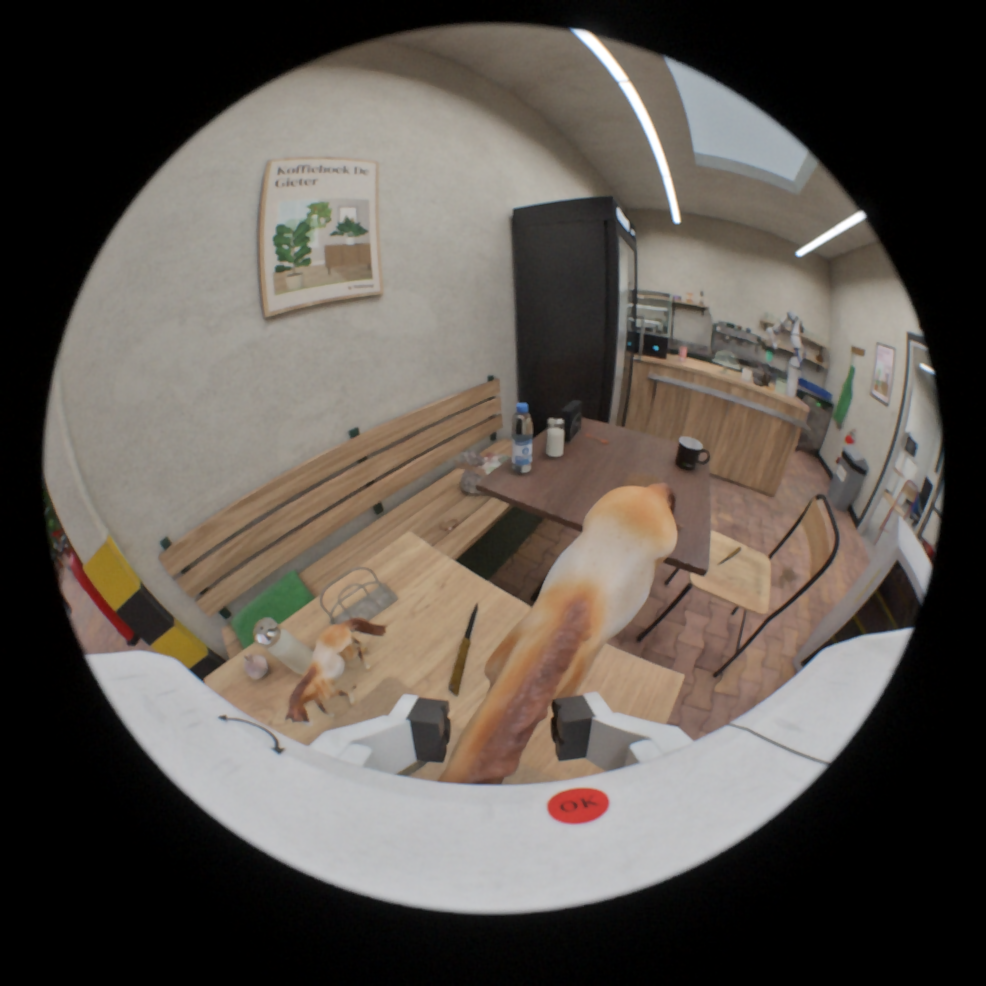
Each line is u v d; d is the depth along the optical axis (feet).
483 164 2.837
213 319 1.400
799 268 4.598
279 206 1.284
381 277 2.673
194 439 1.601
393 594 1.653
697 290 9.320
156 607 1.061
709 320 9.707
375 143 1.511
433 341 3.748
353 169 1.584
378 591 1.668
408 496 4.300
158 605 1.119
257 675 0.915
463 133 2.173
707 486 2.444
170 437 1.354
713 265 8.033
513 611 1.553
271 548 2.485
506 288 4.566
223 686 0.783
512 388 5.740
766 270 6.157
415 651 1.324
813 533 1.603
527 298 4.611
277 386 2.245
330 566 2.963
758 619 2.833
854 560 2.470
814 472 6.094
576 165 4.738
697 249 8.088
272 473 2.451
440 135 1.979
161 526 1.332
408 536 2.143
